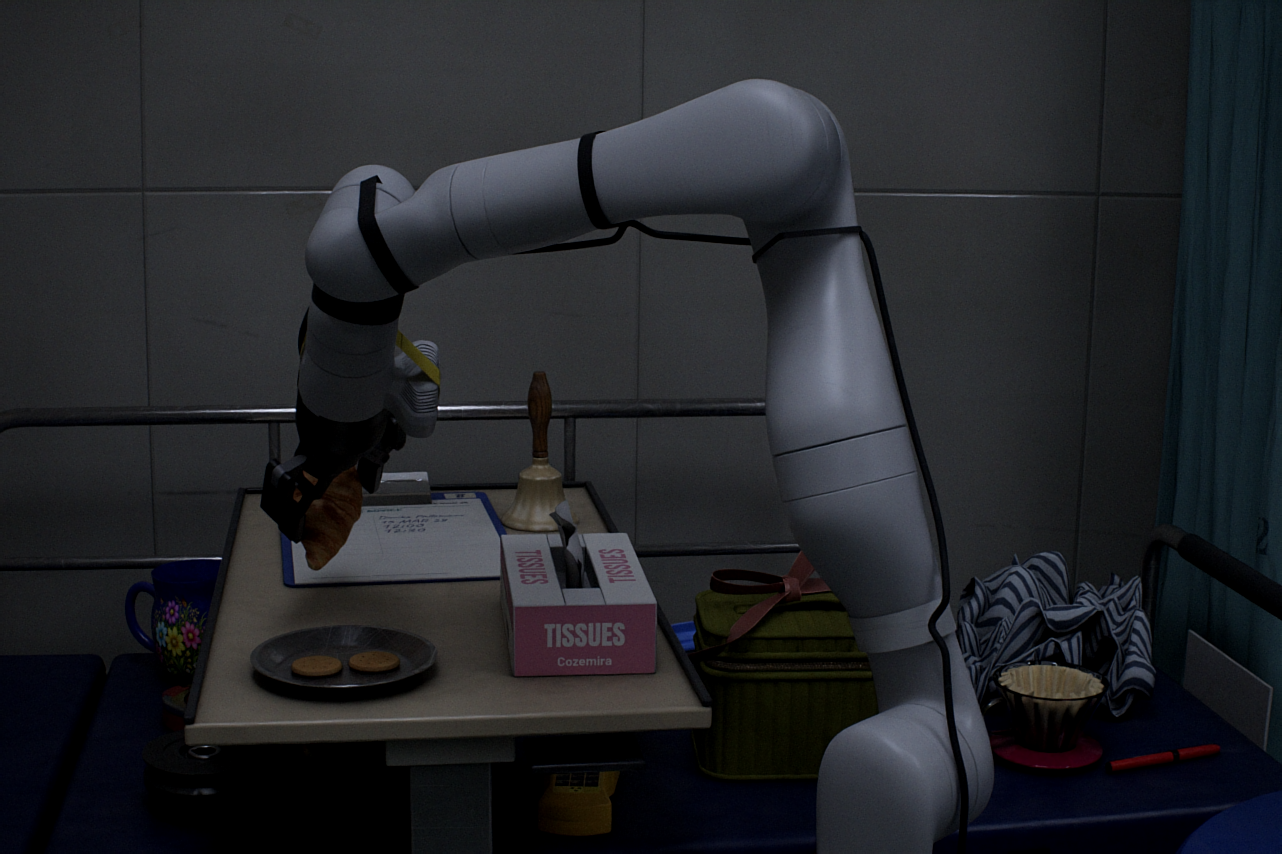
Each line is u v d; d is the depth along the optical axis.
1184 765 1.728
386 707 1.358
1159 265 2.325
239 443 2.176
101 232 2.101
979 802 1.166
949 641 1.180
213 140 2.102
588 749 1.401
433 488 2.029
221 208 2.119
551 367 2.221
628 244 2.206
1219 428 2.083
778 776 1.686
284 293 2.150
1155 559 2.126
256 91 2.099
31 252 2.091
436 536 1.823
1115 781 1.690
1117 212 2.301
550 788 1.591
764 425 2.279
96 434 2.146
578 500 1.998
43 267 2.097
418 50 2.120
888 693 1.213
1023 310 2.306
